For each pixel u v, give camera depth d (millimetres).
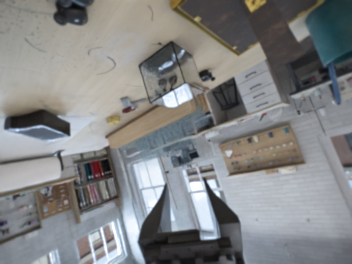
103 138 820
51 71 272
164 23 243
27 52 225
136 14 216
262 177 3031
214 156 3585
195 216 4256
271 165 2881
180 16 239
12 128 363
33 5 172
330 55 303
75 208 5037
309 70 2497
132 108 504
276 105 2304
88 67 288
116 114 549
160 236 168
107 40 243
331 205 2477
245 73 2517
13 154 651
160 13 225
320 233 2586
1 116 361
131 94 437
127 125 675
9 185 655
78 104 408
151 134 700
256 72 2424
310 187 2613
